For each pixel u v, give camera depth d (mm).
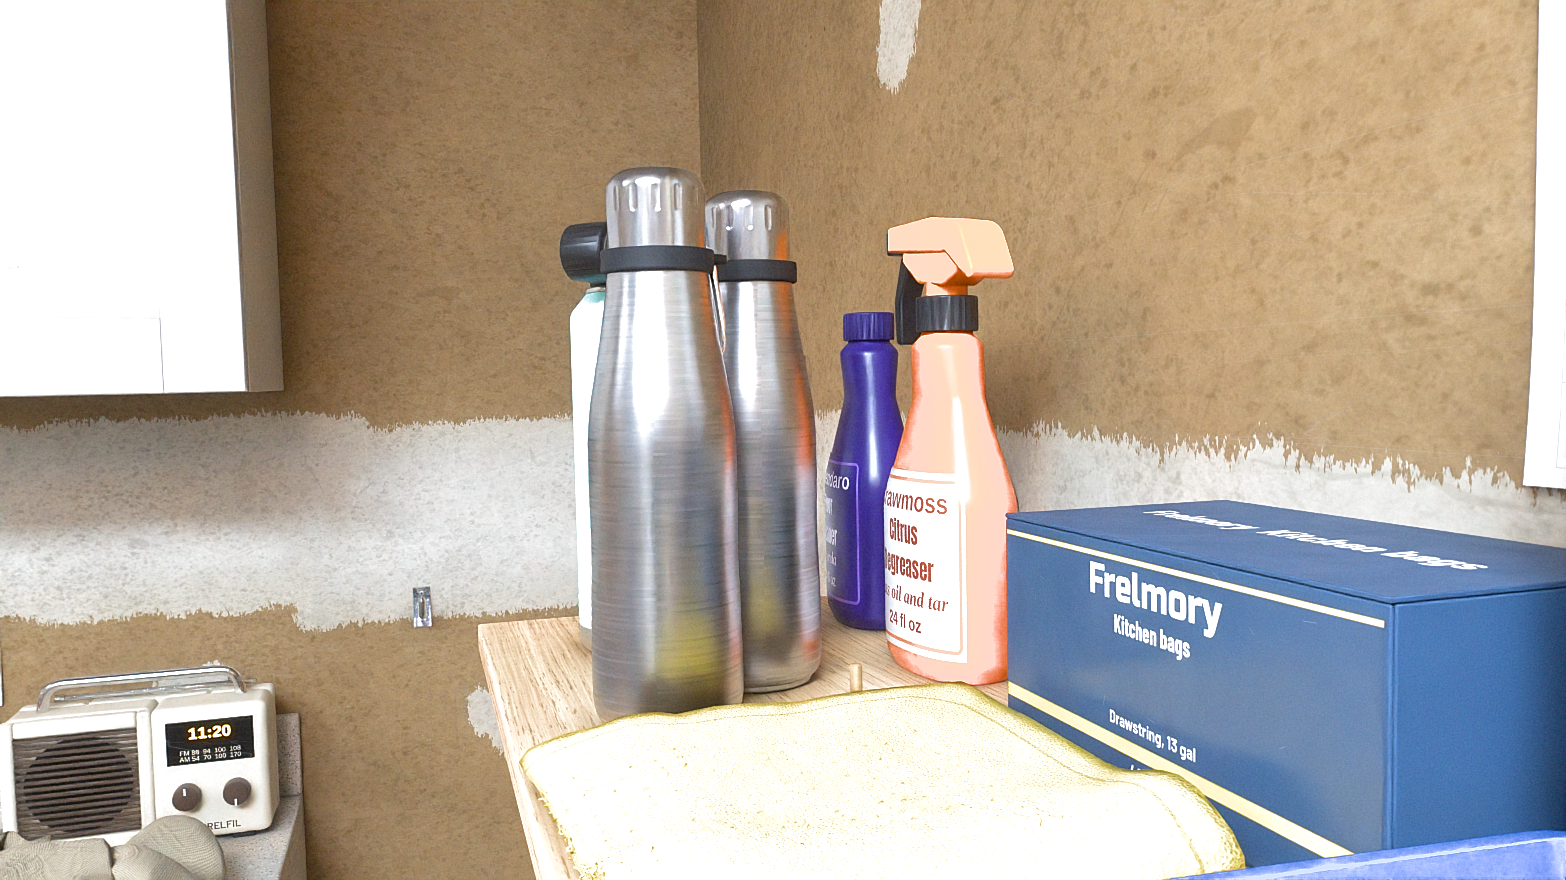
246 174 1165
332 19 1421
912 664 633
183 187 1086
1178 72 598
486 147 1483
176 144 1082
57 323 1061
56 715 1260
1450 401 449
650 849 344
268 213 1338
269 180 1362
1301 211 520
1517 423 422
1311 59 511
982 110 801
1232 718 388
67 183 1064
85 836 1259
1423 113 456
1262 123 541
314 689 1453
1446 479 452
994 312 795
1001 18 771
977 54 805
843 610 756
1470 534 443
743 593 595
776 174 1249
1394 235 471
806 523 608
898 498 638
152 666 1397
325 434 1442
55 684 1272
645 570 519
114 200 1076
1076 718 480
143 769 1267
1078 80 686
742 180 1375
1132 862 350
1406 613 325
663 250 519
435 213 1468
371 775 1479
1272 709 369
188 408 1394
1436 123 451
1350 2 489
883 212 973
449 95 1466
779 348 599
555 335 1521
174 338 1090
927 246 628
